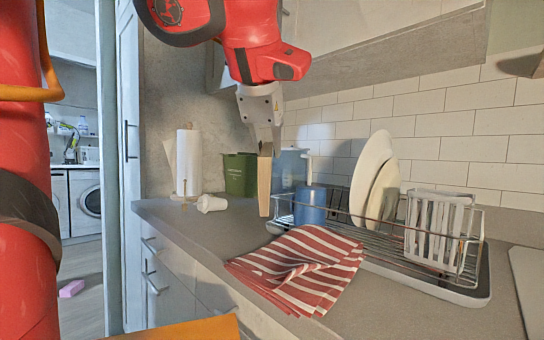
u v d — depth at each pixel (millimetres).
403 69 676
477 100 628
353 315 283
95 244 2569
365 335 251
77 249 2422
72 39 2343
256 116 392
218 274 425
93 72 3193
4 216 75
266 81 344
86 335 1313
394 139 782
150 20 262
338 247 416
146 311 911
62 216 2622
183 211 749
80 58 2391
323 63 659
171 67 943
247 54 301
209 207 730
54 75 142
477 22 439
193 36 276
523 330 270
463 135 652
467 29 463
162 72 919
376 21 506
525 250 522
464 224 645
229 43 300
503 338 256
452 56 582
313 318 275
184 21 261
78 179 2693
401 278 354
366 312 290
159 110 924
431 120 705
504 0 584
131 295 1104
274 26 301
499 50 594
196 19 260
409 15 461
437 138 696
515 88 576
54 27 2241
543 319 286
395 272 358
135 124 913
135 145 924
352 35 547
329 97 955
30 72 122
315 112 1008
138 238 945
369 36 518
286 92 970
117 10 1057
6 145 87
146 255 873
